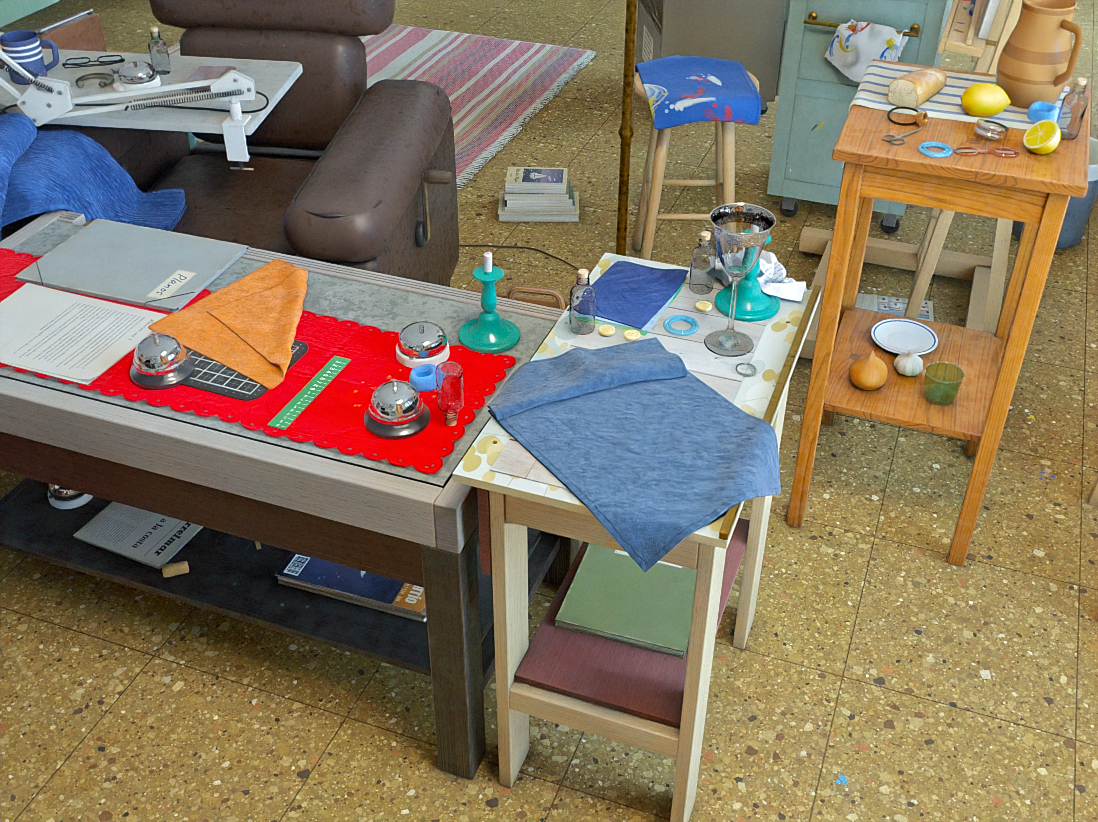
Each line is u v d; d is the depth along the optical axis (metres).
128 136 2.696
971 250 3.458
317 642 2.052
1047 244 1.970
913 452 2.700
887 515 2.528
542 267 3.369
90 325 1.995
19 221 2.357
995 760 2.026
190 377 1.875
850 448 2.711
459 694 1.866
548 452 1.578
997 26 2.630
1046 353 3.027
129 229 2.260
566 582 1.999
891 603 2.321
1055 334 3.098
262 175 2.782
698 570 1.549
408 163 2.488
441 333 1.907
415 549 1.746
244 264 2.170
